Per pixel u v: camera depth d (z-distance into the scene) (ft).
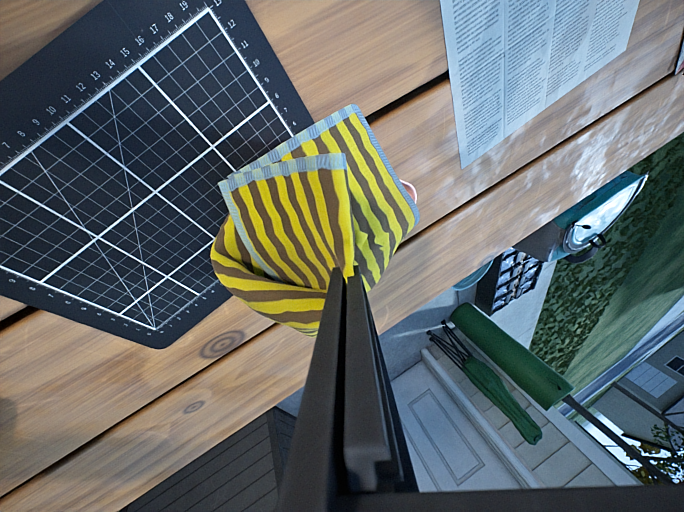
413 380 7.052
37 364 0.626
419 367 7.240
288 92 0.538
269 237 0.363
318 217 0.279
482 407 5.715
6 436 0.692
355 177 0.388
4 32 0.364
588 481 4.433
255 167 0.367
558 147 1.050
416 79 0.645
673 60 1.047
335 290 0.232
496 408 5.602
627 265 11.458
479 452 5.519
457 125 0.770
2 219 0.459
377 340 0.275
